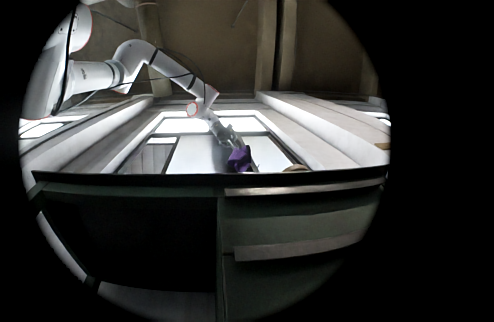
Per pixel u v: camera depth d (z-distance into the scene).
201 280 0.572
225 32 4.788
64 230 0.446
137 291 0.589
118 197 0.369
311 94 5.246
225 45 4.939
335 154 1.630
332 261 0.206
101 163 1.586
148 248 0.508
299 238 0.255
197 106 0.804
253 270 0.214
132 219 0.453
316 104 2.945
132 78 0.674
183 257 0.523
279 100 3.290
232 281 0.202
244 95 5.059
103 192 0.375
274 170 1.720
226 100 4.883
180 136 2.585
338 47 4.793
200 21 4.673
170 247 0.501
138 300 0.554
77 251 0.486
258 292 0.185
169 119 3.631
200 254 0.514
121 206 0.380
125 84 0.614
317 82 5.298
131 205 0.378
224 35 4.823
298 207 0.319
